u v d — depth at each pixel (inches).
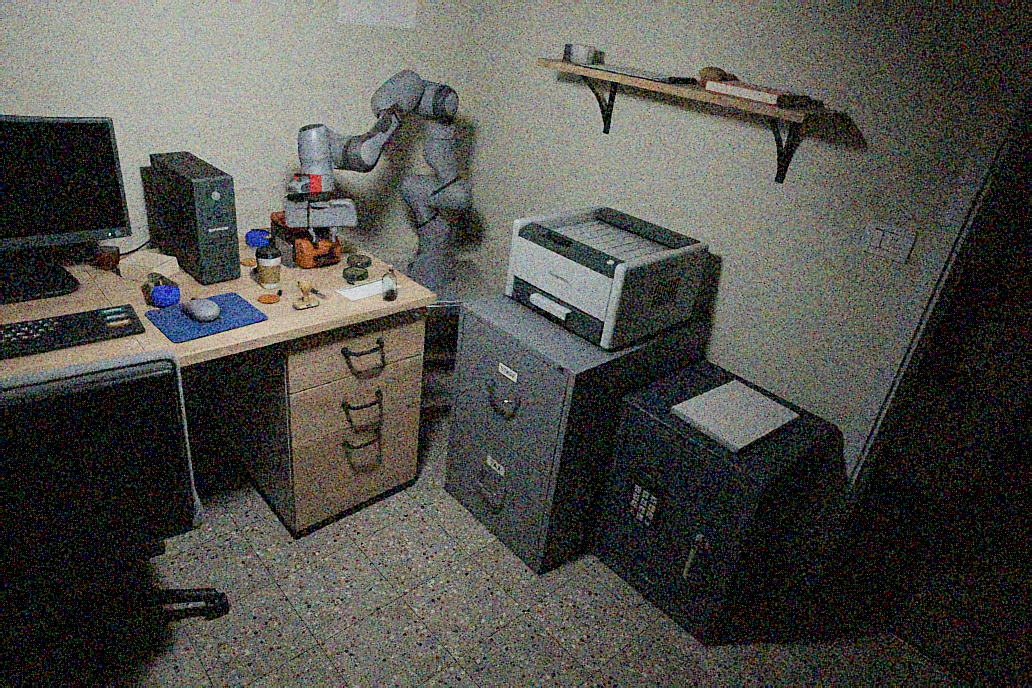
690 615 70.38
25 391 40.19
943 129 57.08
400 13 86.98
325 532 78.23
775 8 65.08
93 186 63.27
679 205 78.79
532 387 68.57
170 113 73.23
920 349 64.33
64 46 64.59
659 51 75.88
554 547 75.62
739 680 66.66
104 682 55.93
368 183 94.68
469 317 73.94
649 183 81.21
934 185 58.58
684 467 66.15
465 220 110.14
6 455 40.58
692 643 70.14
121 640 62.79
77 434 42.51
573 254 67.66
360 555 75.72
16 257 63.78
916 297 61.45
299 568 73.03
